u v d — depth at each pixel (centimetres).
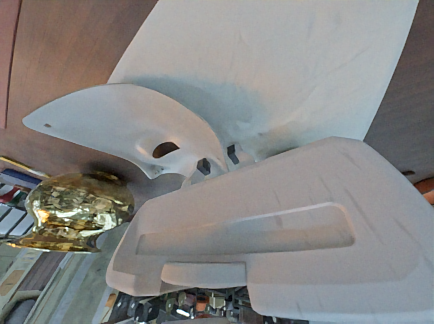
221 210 6.9
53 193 14.0
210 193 8.2
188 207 8.5
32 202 13.4
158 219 9.5
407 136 10.6
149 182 24.1
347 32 5.8
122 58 7.5
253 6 5.4
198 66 7.8
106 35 6.6
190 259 6.0
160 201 11.0
